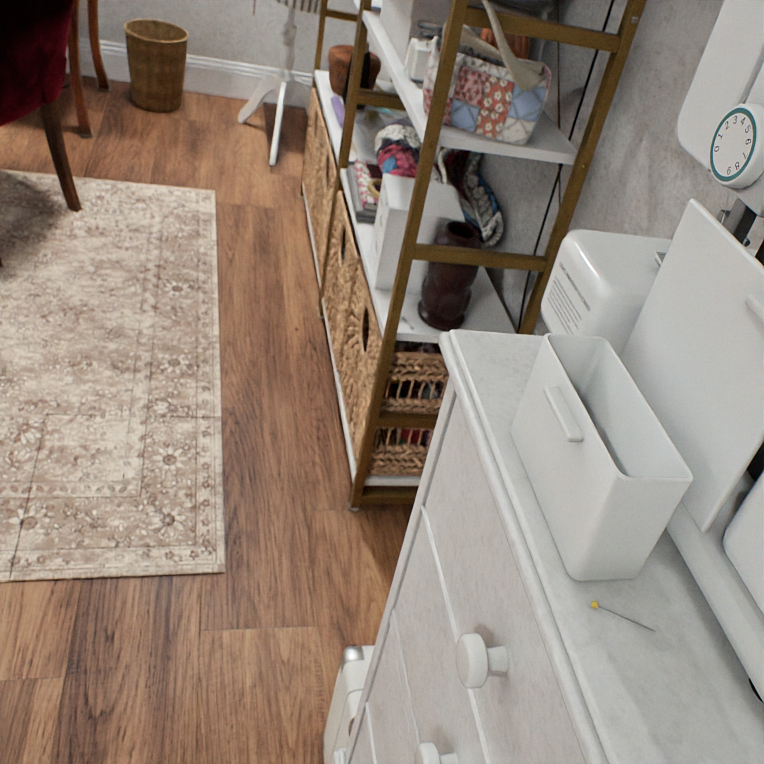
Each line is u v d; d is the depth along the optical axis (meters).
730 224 0.394
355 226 1.584
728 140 0.379
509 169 1.576
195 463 1.533
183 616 1.270
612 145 1.175
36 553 1.298
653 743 0.326
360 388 1.511
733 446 0.357
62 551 1.312
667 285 0.412
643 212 1.084
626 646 0.363
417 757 0.529
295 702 1.196
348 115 1.714
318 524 1.484
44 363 1.665
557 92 1.368
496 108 1.100
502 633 0.457
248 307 2.004
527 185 1.484
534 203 1.449
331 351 1.829
